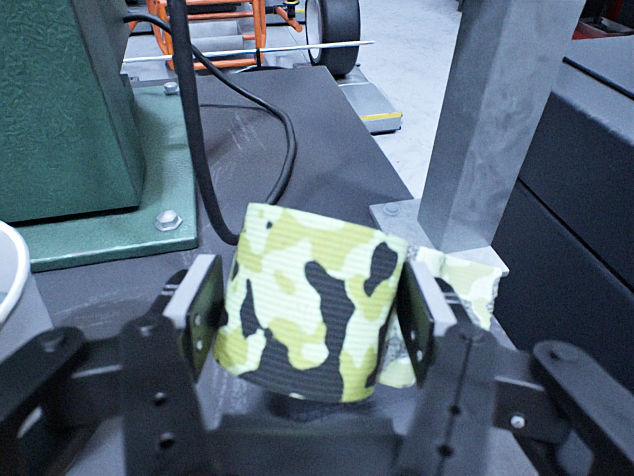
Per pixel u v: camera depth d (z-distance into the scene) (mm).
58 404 92
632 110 396
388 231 320
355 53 2266
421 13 3844
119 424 218
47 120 264
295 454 70
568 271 447
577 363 91
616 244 385
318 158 406
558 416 92
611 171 379
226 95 508
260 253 124
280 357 117
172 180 357
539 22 203
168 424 67
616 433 74
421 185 1880
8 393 79
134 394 73
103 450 209
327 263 118
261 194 364
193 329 109
